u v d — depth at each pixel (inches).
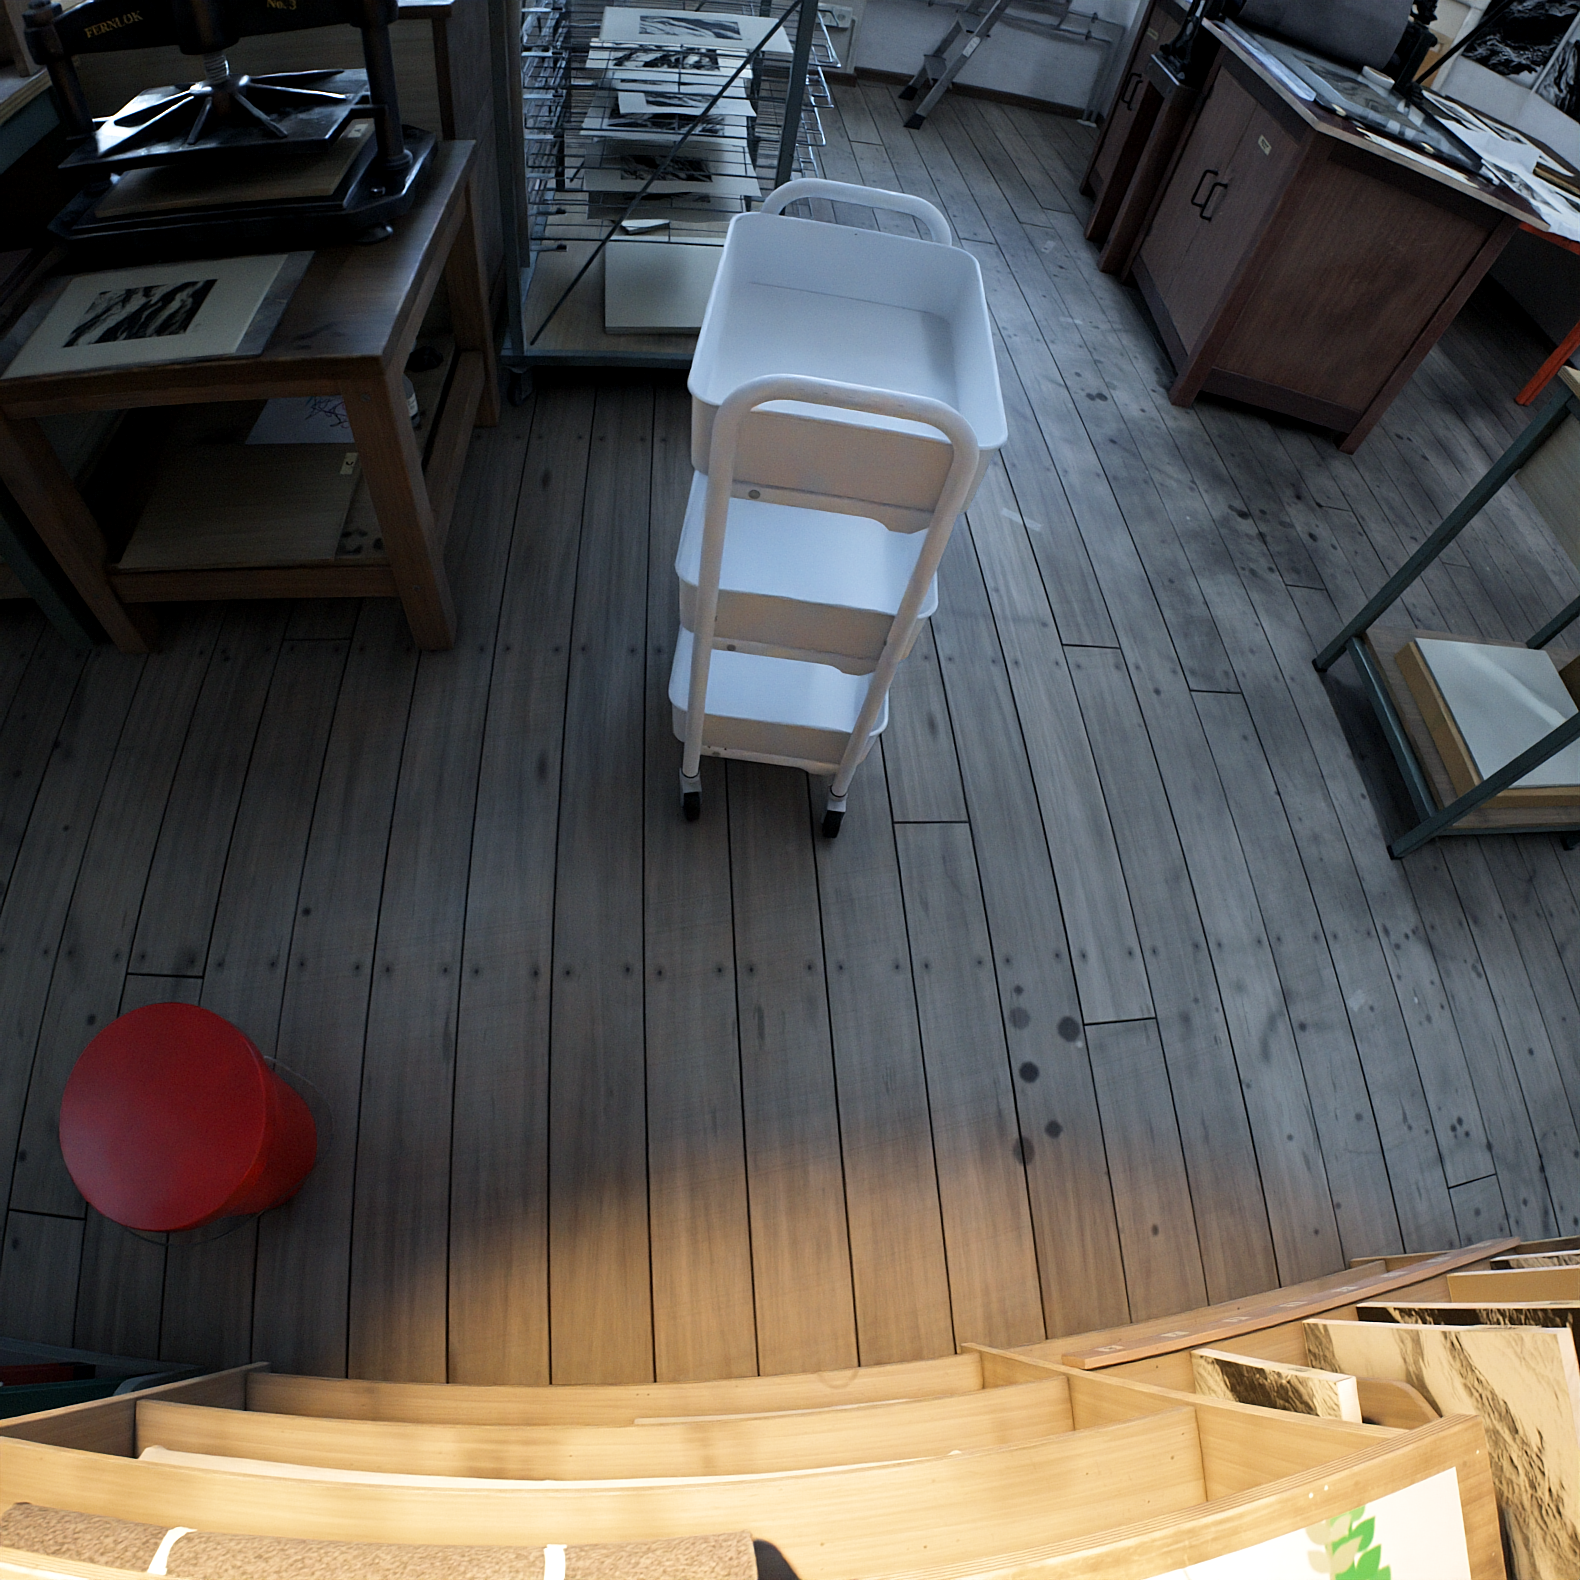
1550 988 60.90
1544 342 133.96
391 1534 18.90
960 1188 48.85
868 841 59.52
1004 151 127.26
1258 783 66.82
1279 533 83.84
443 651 62.58
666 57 68.26
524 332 71.53
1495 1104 55.09
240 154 39.25
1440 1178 51.79
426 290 49.22
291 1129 40.11
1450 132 72.67
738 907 55.98
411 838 55.12
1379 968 59.75
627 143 69.93
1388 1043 56.69
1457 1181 51.76
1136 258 102.80
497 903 53.83
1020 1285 46.29
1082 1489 21.69
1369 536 86.91
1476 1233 49.91
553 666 63.14
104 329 39.17
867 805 60.88
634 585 67.88
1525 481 51.29
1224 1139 51.98
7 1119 41.77
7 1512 15.45
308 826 54.41
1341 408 89.66
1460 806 57.70
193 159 38.82
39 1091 43.01
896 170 115.85
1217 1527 12.90
